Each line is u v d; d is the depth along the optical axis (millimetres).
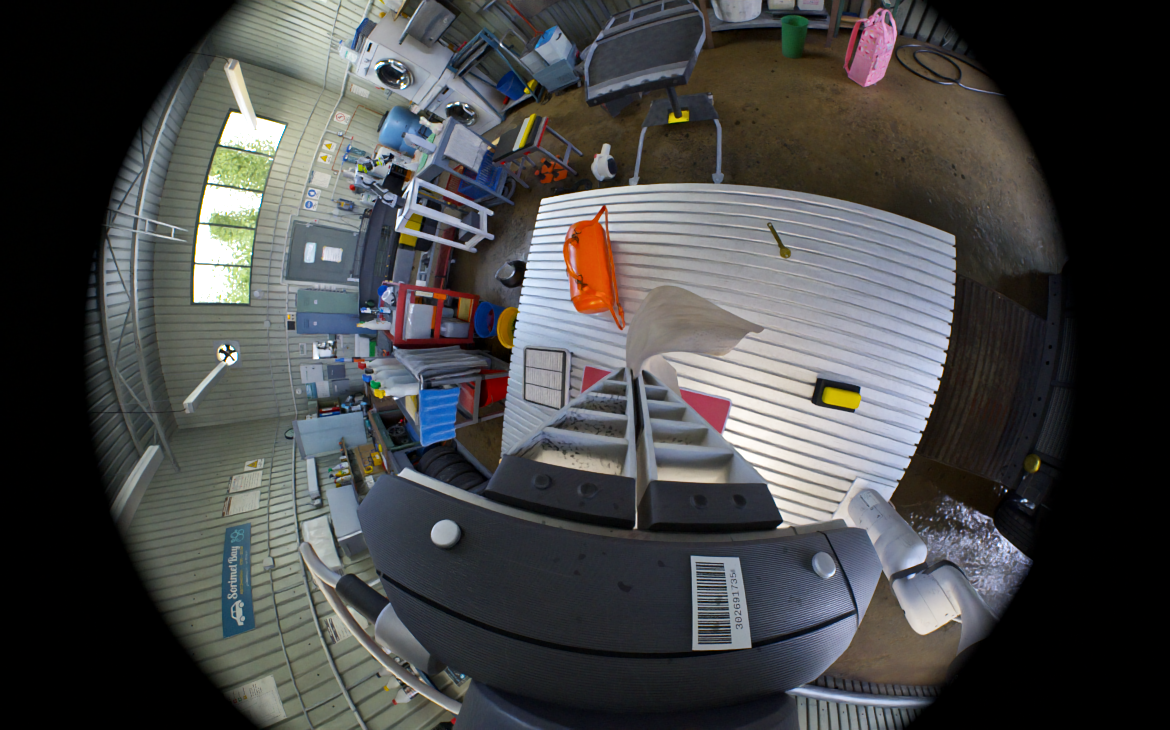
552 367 699
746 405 454
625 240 597
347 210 2205
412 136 964
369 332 2787
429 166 1181
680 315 146
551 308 761
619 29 490
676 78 417
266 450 1371
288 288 1831
